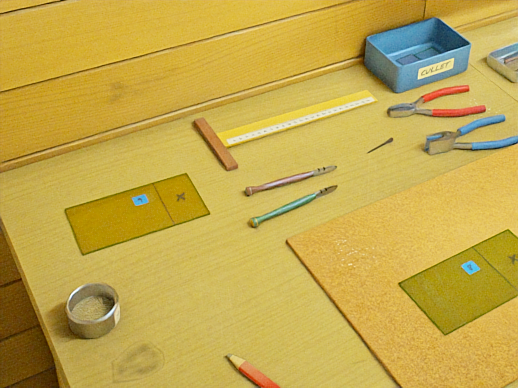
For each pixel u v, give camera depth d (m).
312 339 0.963
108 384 0.903
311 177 1.186
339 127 1.281
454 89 1.361
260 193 1.154
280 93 1.345
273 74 1.337
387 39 1.421
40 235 1.071
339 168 1.205
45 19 1.079
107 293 0.978
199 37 1.222
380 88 1.370
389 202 1.144
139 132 1.247
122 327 0.963
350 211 1.135
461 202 1.152
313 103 1.327
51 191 1.136
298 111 1.299
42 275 1.019
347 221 1.110
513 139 1.263
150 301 0.995
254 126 1.261
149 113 1.246
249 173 1.186
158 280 1.021
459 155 1.242
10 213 1.100
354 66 1.418
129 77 1.194
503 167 1.216
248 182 1.171
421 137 1.272
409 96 1.356
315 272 1.036
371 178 1.191
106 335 0.953
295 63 1.349
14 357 1.362
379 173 1.200
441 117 1.315
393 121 1.301
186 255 1.056
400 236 1.093
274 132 1.256
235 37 1.257
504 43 1.502
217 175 1.179
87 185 1.149
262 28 1.275
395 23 1.423
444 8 1.468
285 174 1.188
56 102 1.152
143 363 0.926
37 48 1.094
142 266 1.038
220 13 1.219
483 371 0.934
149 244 1.068
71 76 1.145
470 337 0.970
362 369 0.934
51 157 1.195
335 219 1.112
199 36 1.221
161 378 0.912
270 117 1.293
